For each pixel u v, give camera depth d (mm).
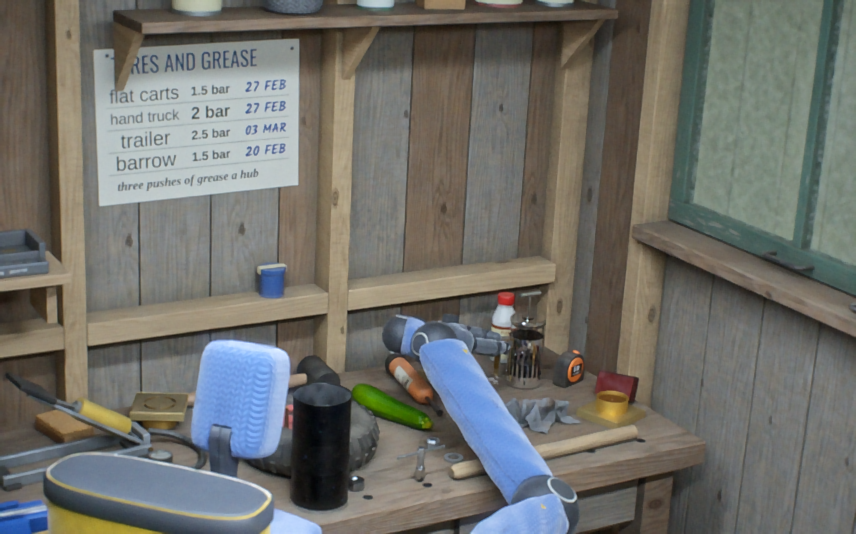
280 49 2897
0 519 2150
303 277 3080
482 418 2559
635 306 3085
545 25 3196
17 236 2647
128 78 2759
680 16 2915
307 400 2519
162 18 2563
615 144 3196
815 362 2739
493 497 2630
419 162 3139
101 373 2914
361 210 3103
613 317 3275
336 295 3051
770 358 2840
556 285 3369
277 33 2886
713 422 3012
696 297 3015
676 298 3072
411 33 3036
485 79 3160
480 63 3142
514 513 2310
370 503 2536
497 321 3179
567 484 2463
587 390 3082
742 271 2737
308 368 2982
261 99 2909
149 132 2812
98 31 2705
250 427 1919
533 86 3228
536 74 3223
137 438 2668
